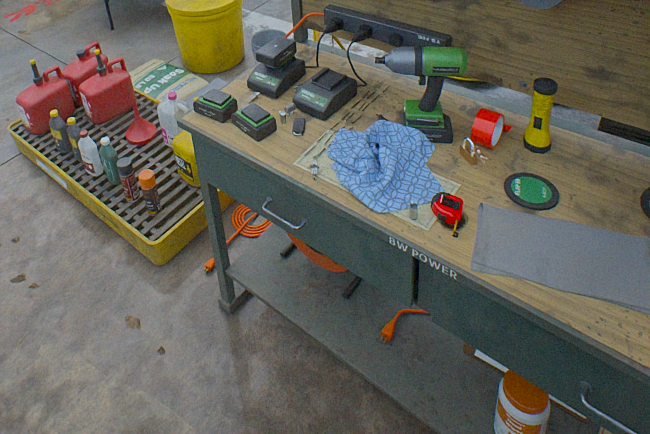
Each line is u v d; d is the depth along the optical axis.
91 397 1.852
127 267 2.303
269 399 1.776
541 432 1.337
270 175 1.474
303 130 1.582
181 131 2.635
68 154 2.788
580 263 1.110
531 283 1.089
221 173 1.664
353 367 1.634
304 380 1.814
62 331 2.082
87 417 1.797
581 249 1.138
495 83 1.566
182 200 2.406
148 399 1.823
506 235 1.190
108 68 3.001
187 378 1.868
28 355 2.014
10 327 2.125
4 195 2.789
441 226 1.235
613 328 0.993
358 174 1.362
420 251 1.188
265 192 1.535
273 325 1.996
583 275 1.087
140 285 2.217
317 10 1.934
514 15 1.451
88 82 2.974
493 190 1.307
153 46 3.986
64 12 4.729
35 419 1.812
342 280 1.889
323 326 1.753
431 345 1.658
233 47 3.527
